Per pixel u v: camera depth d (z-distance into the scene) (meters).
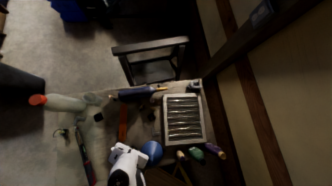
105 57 1.633
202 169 1.446
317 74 0.528
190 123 0.744
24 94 1.403
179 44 0.988
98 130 0.688
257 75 0.813
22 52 1.514
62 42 1.609
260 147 0.871
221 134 1.362
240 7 0.879
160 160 0.677
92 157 0.653
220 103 1.290
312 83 0.548
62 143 0.652
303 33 0.556
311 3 0.488
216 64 1.058
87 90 1.500
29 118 1.351
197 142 0.719
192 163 1.448
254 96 0.855
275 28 0.621
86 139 0.670
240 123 1.037
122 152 0.469
